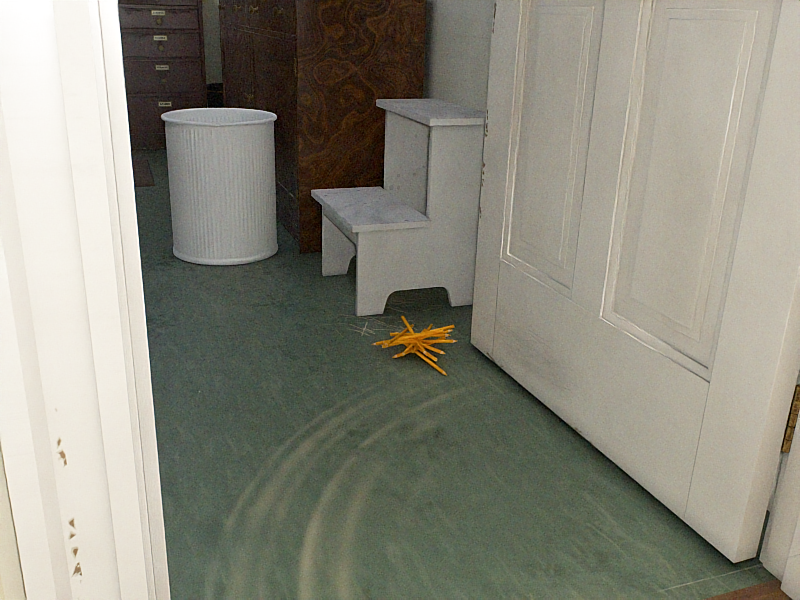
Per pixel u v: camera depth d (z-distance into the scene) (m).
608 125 1.284
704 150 1.103
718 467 1.133
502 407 1.571
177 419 1.487
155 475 0.669
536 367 1.576
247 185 2.312
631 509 1.261
